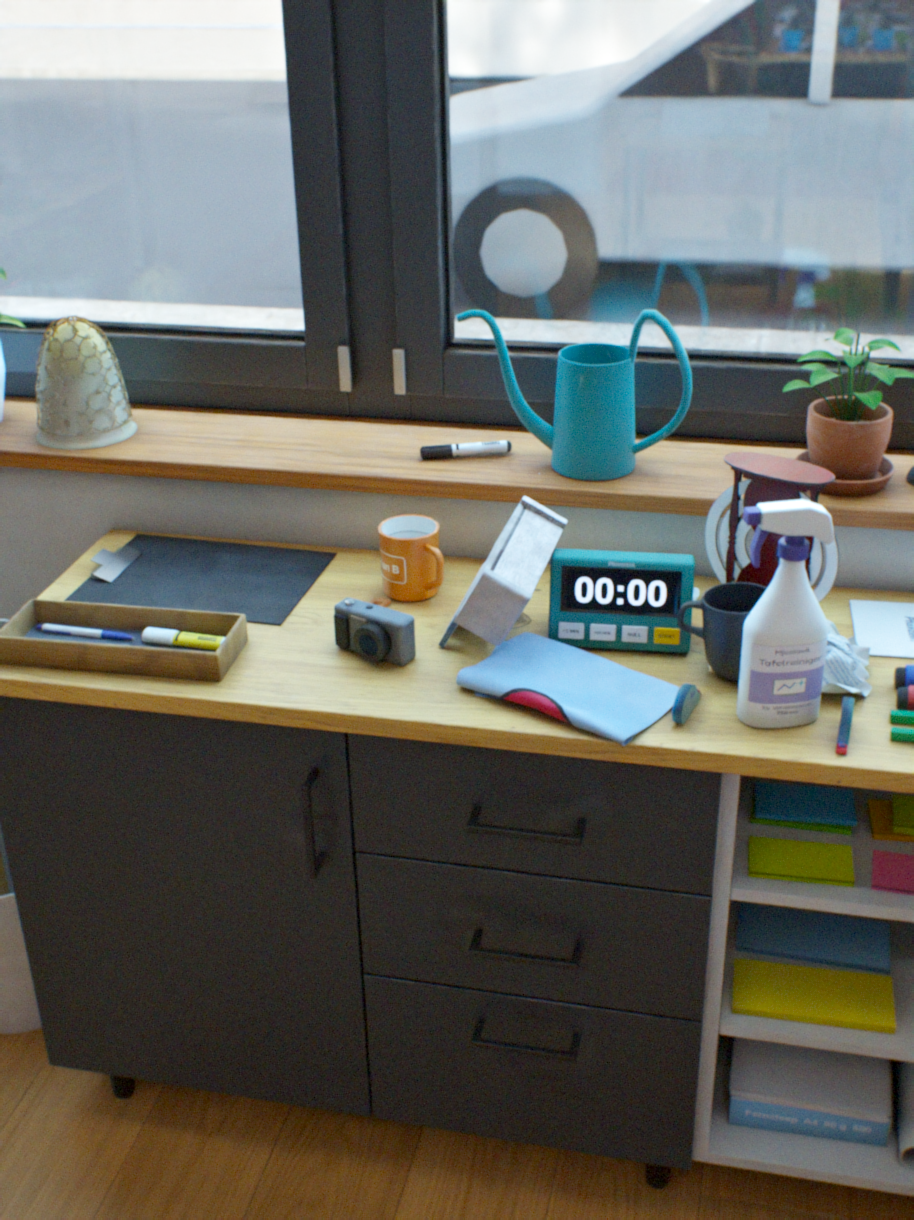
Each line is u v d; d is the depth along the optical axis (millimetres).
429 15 1919
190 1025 2017
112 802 1858
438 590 1981
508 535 1777
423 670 1785
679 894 1722
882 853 1786
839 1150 1934
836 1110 1918
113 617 1879
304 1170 2093
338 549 2106
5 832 1925
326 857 1819
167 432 2193
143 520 2176
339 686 1754
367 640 1777
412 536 1985
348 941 1877
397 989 1897
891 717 1649
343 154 2053
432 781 1727
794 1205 2022
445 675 1772
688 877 1708
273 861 1842
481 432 2165
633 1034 1840
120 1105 2211
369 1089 2002
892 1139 1949
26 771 1866
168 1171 2097
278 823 1811
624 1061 1865
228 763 1785
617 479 1989
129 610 1869
